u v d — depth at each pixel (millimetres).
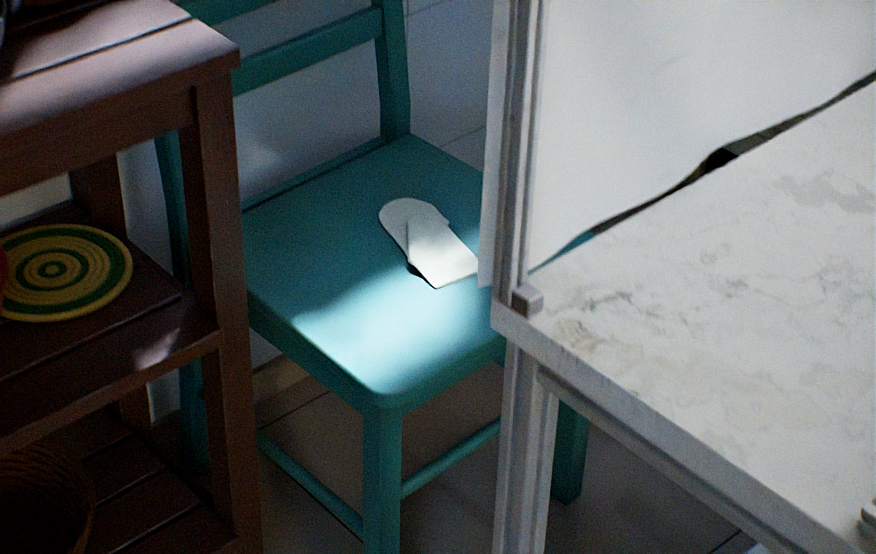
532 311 1112
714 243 1198
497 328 1146
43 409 1524
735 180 1272
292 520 2079
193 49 1442
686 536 2075
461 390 2304
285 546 2040
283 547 2039
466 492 2130
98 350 1599
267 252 1828
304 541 2048
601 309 1126
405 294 1769
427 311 1745
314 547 2040
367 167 1986
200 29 1474
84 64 1412
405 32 2103
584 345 1092
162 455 1985
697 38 1176
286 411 2255
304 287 1775
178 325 1636
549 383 1140
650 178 1230
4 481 1865
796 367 1078
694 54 1185
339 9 1993
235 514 1839
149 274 1708
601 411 1112
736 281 1158
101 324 1634
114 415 2010
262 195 1935
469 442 1856
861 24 1360
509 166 1057
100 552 1817
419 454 2189
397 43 1975
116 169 1783
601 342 1095
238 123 1967
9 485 1903
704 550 2055
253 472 1822
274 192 1941
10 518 1854
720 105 1278
